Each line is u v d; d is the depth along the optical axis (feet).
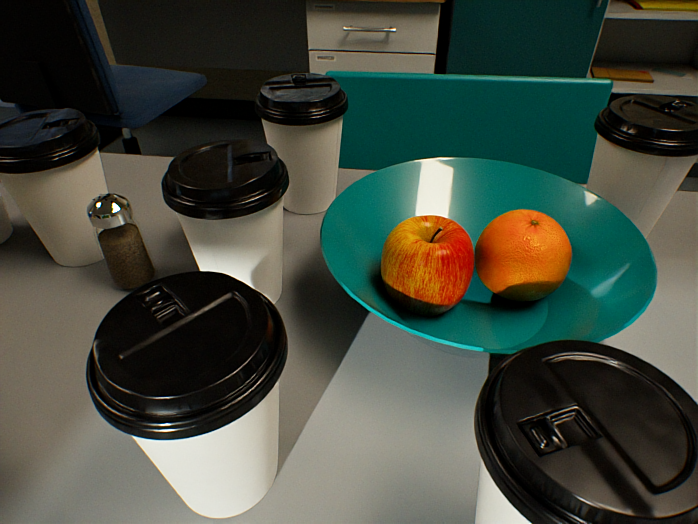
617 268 1.224
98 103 4.528
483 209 1.549
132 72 5.722
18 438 1.062
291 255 1.558
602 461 0.565
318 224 1.692
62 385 1.171
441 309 1.263
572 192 1.429
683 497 0.534
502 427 0.611
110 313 0.759
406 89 2.287
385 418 1.092
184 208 1.083
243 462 0.806
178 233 1.659
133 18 7.280
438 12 4.987
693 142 1.291
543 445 0.580
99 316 1.352
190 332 0.740
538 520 0.561
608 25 6.724
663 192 1.396
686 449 0.584
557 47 5.839
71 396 1.146
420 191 1.550
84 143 1.326
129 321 0.745
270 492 0.964
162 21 7.241
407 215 1.529
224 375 0.670
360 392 1.147
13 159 1.251
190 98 8.365
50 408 1.121
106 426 1.083
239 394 0.681
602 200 1.363
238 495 0.874
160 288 0.809
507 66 6.059
